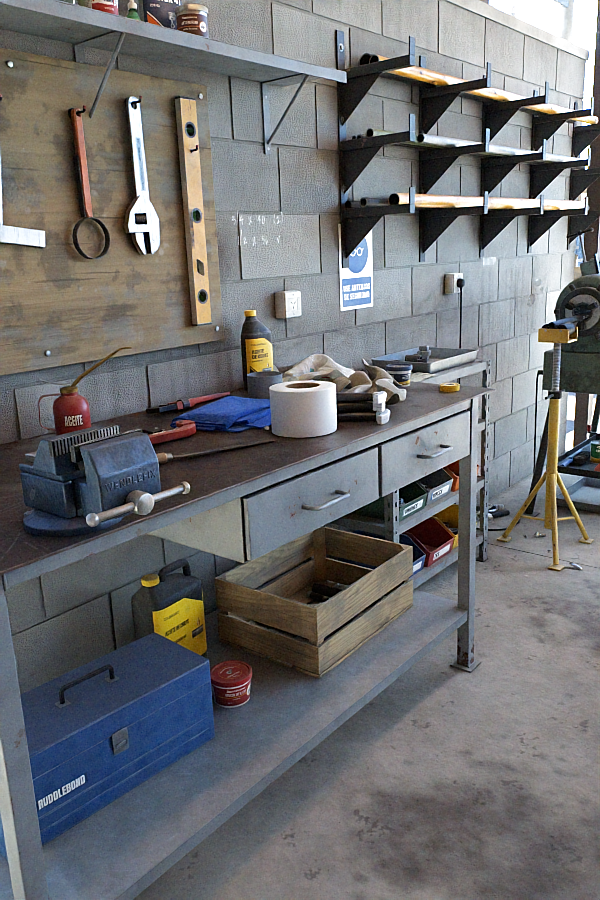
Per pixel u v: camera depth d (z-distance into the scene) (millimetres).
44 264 1801
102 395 1999
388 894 1579
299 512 1612
